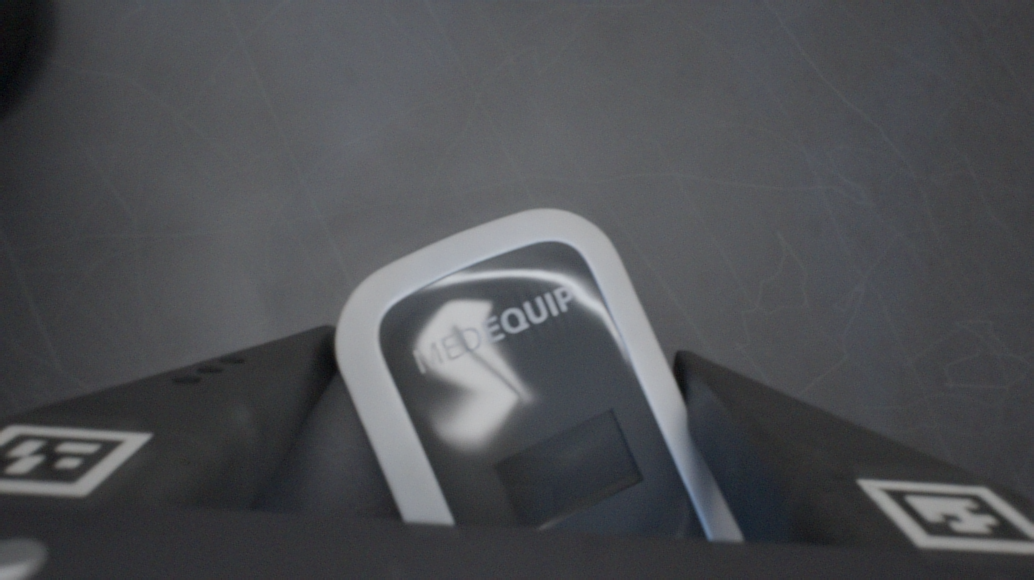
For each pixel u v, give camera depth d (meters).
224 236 0.219
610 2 0.249
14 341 0.206
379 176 0.229
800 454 0.125
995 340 0.258
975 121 0.268
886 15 0.267
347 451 0.217
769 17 0.258
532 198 0.236
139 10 0.222
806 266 0.250
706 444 0.163
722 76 0.253
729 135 0.250
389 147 0.230
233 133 0.223
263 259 0.220
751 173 0.250
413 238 0.228
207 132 0.221
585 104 0.243
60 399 0.206
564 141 0.240
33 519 0.077
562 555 0.079
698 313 0.241
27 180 0.211
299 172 0.225
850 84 0.261
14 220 0.210
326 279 0.222
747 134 0.252
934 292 0.257
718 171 0.248
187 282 0.215
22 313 0.207
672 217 0.243
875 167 0.258
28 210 0.210
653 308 0.239
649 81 0.248
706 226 0.245
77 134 0.215
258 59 0.227
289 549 0.076
